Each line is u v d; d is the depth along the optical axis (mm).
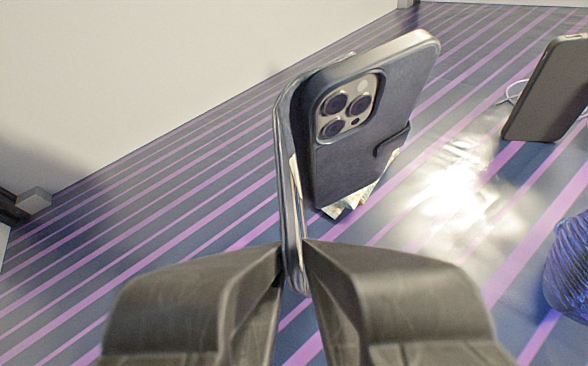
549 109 321
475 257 273
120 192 492
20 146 467
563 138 353
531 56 503
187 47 546
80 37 439
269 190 408
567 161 327
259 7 593
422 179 358
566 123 328
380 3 812
